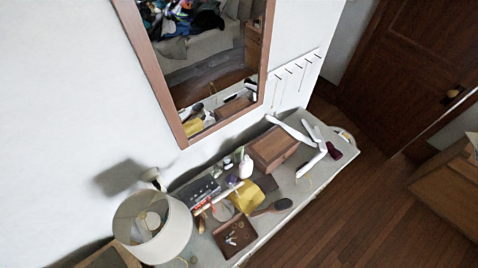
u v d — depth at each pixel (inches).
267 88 41.64
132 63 21.67
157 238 23.52
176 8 20.34
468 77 54.15
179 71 25.34
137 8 17.99
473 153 55.30
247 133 49.26
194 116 32.53
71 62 18.29
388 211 72.42
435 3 56.04
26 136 19.91
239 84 34.35
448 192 63.51
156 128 29.83
